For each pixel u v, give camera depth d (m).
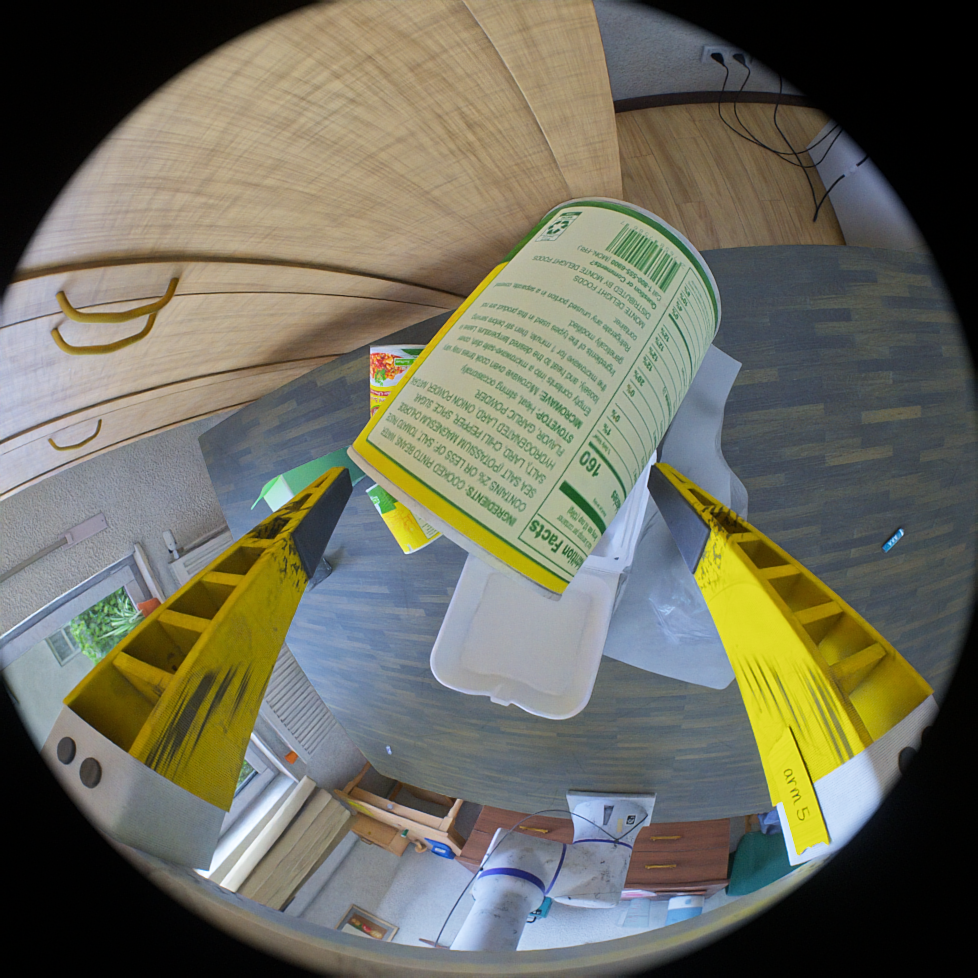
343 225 0.309
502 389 0.074
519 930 0.332
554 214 0.091
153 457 1.139
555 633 0.435
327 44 0.077
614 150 0.239
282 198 0.217
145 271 0.195
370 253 0.407
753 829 0.957
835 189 0.440
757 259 0.274
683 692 0.497
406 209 0.318
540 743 0.669
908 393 0.226
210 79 0.064
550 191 0.339
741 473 0.367
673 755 0.556
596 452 0.077
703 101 0.538
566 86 0.144
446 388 0.078
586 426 0.075
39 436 0.309
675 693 0.504
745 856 0.750
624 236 0.076
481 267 0.602
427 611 0.629
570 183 0.311
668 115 0.621
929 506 0.240
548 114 0.180
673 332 0.079
